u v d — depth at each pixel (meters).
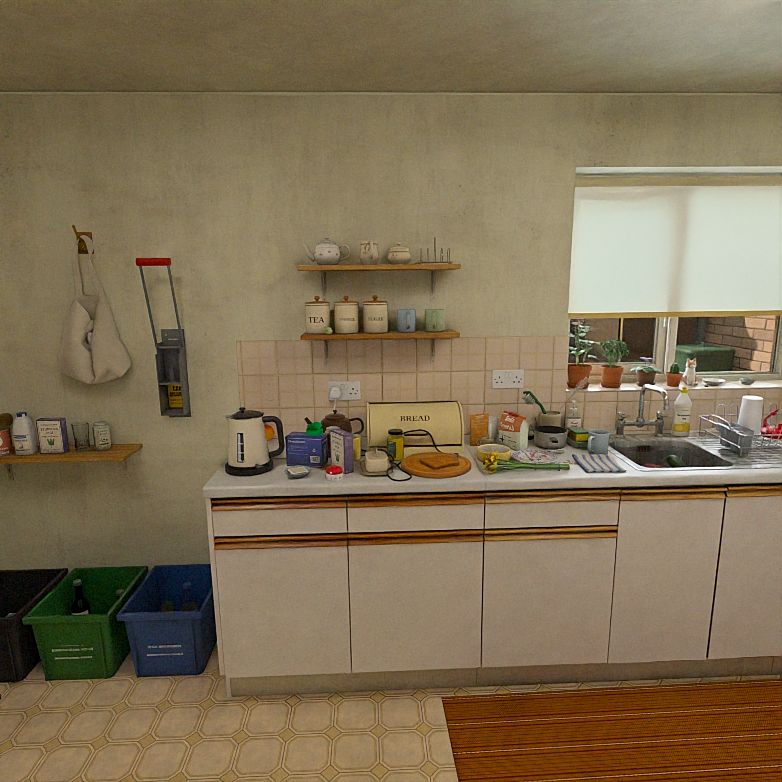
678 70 2.044
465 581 2.030
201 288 2.368
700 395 2.550
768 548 2.056
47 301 2.352
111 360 2.291
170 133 2.242
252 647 2.046
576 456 2.144
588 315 2.610
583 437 2.302
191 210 2.304
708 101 2.305
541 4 1.550
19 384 2.415
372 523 1.969
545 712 2.055
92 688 2.212
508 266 2.404
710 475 1.973
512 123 2.290
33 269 2.324
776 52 1.893
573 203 2.363
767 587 2.088
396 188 2.321
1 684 2.241
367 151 2.287
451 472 1.973
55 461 2.287
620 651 2.116
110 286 2.350
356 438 2.149
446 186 2.328
